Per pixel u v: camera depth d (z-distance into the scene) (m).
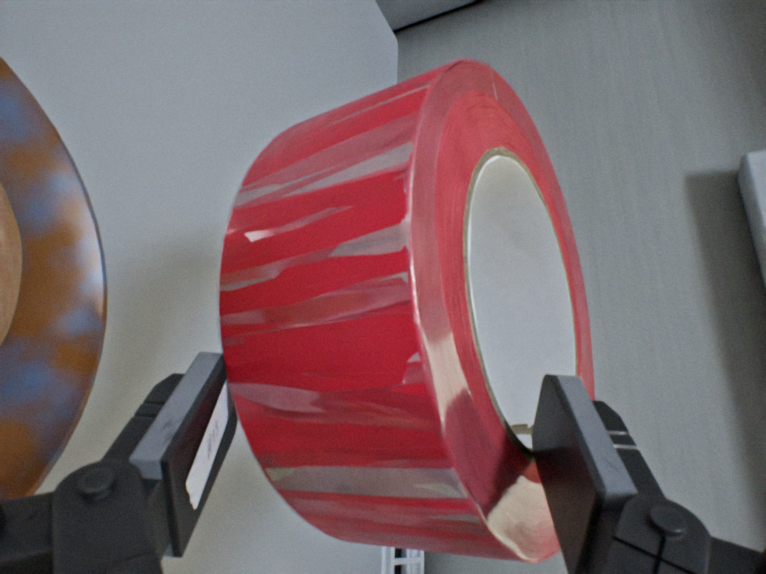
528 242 0.179
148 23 0.256
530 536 0.121
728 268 0.483
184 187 0.262
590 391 0.183
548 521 0.132
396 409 0.098
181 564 0.229
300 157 0.122
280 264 0.111
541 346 0.180
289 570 0.292
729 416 0.443
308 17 0.401
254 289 0.114
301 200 0.114
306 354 0.106
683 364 0.470
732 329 0.465
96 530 0.077
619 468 0.096
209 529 0.246
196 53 0.284
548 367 0.176
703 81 0.557
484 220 0.180
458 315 0.107
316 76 0.399
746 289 0.471
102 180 0.221
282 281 0.110
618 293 0.515
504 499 0.112
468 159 0.124
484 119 0.137
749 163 0.475
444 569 0.491
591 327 0.514
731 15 0.571
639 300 0.505
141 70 0.248
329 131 0.124
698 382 0.461
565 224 0.189
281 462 0.118
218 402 0.115
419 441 0.098
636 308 0.504
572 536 0.101
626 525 0.083
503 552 0.112
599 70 0.614
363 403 0.102
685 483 0.439
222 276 0.120
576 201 0.567
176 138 0.262
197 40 0.286
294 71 0.371
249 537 0.268
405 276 0.095
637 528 0.083
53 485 0.186
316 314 0.105
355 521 0.122
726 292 0.477
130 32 0.245
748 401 0.441
